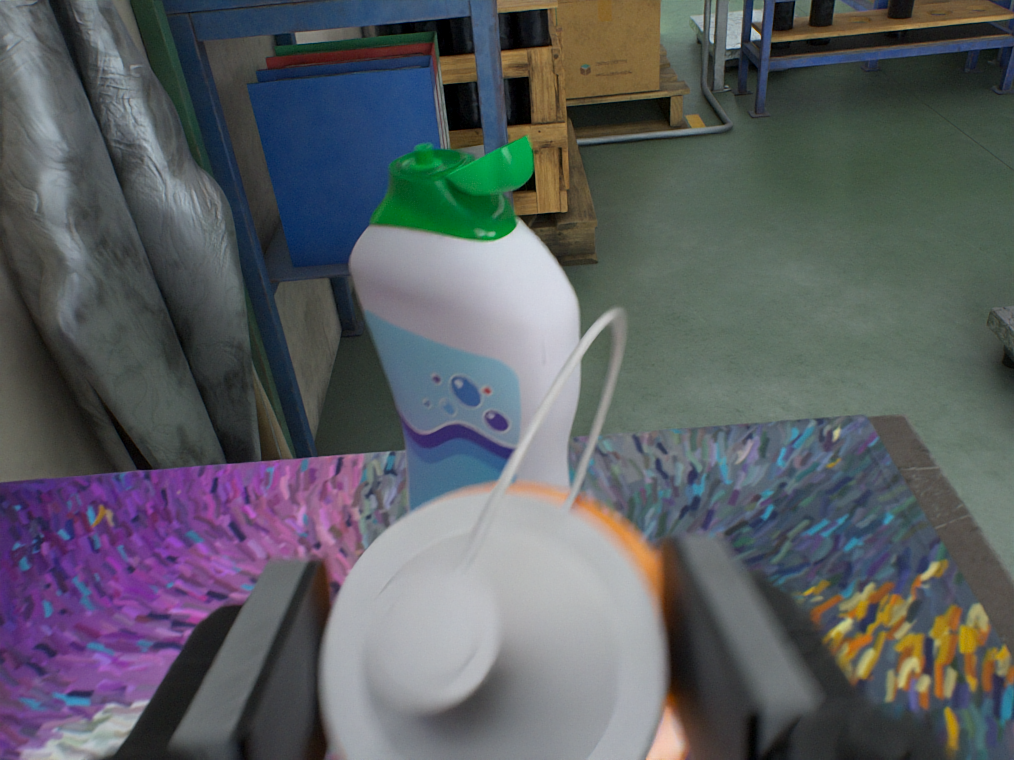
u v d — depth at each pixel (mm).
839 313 2074
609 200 2716
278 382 1568
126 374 823
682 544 105
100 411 869
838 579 388
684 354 1990
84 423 909
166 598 414
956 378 1830
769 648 83
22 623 409
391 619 64
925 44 3095
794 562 398
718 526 421
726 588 94
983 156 2738
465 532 104
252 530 447
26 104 716
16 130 720
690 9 4600
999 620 365
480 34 1225
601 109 3424
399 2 1201
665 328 2086
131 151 817
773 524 419
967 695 337
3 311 784
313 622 100
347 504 456
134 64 798
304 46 1512
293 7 1203
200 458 928
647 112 3349
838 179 2694
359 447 1814
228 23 1213
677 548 104
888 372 1868
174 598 413
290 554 430
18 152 724
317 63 1449
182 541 445
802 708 74
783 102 3305
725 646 83
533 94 2136
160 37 1126
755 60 3165
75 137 747
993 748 319
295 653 91
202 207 862
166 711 85
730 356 1967
